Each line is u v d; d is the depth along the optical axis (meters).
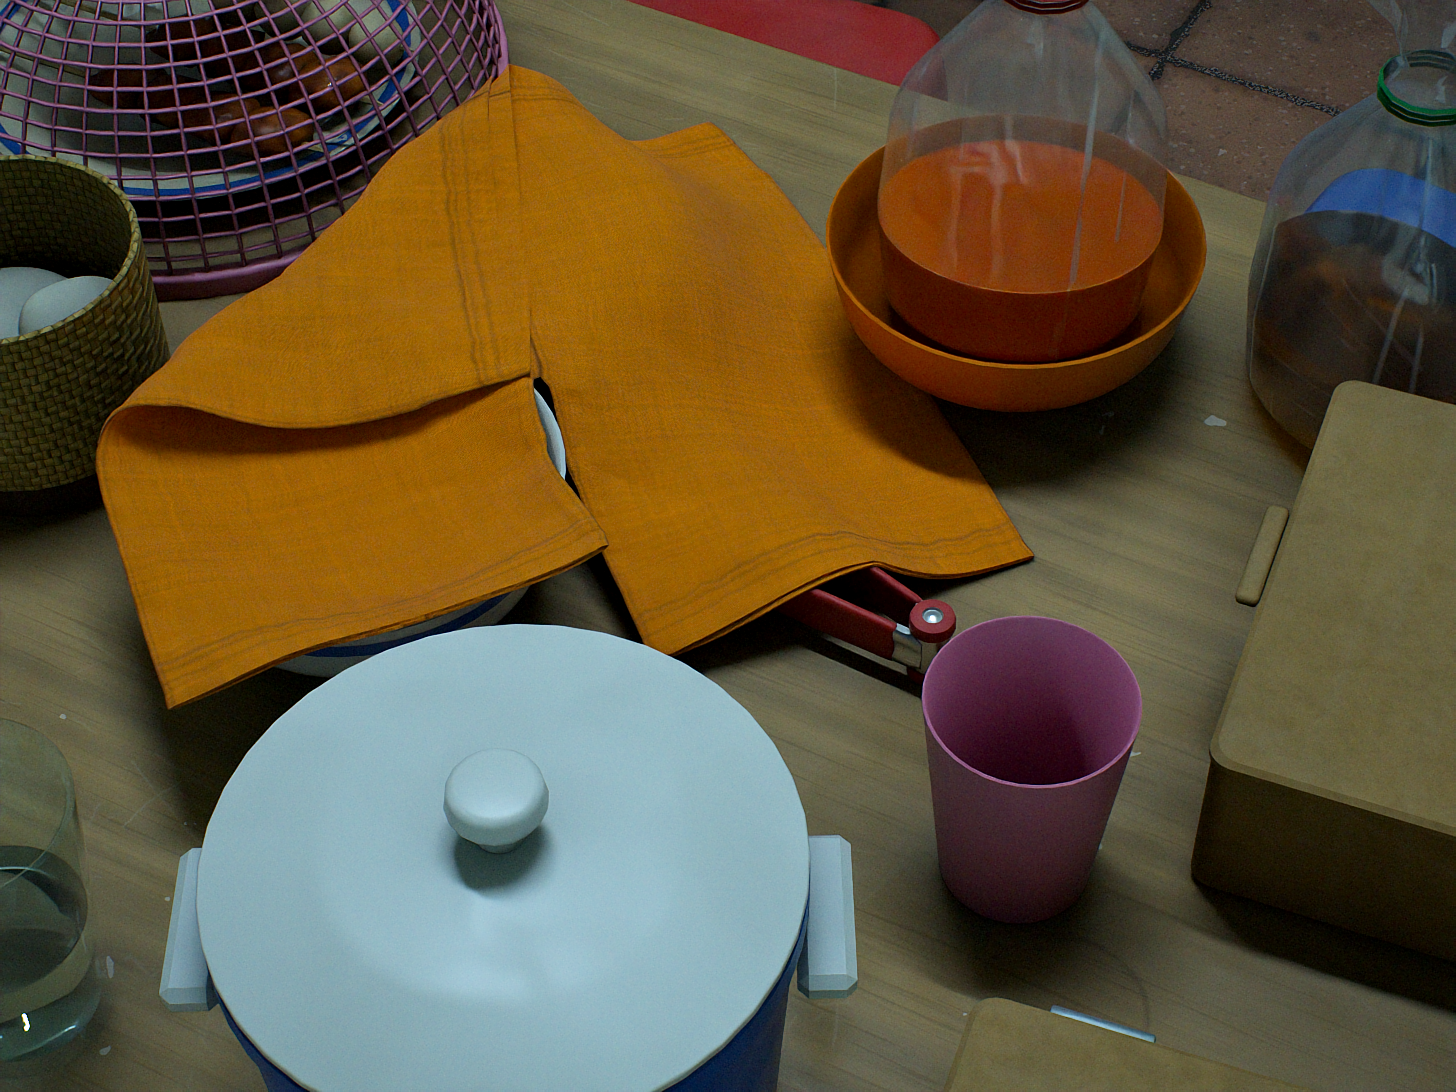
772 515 0.927
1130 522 0.961
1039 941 0.843
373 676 0.742
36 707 0.912
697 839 0.697
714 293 0.992
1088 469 0.979
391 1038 0.662
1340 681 0.823
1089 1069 0.734
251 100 1.082
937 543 0.948
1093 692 0.829
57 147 1.016
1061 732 0.849
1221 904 0.851
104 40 1.149
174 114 1.077
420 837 0.695
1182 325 1.028
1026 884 0.825
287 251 1.048
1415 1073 0.810
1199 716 0.902
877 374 1.009
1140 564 0.947
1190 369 1.012
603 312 0.964
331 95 1.082
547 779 0.707
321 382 0.931
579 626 0.932
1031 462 0.981
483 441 0.924
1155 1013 0.825
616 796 0.704
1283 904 0.843
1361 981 0.831
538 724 0.721
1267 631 0.837
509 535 0.886
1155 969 0.835
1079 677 0.830
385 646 0.863
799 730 0.900
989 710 0.846
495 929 0.676
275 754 0.725
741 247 1.025
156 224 1.076
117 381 0.940
